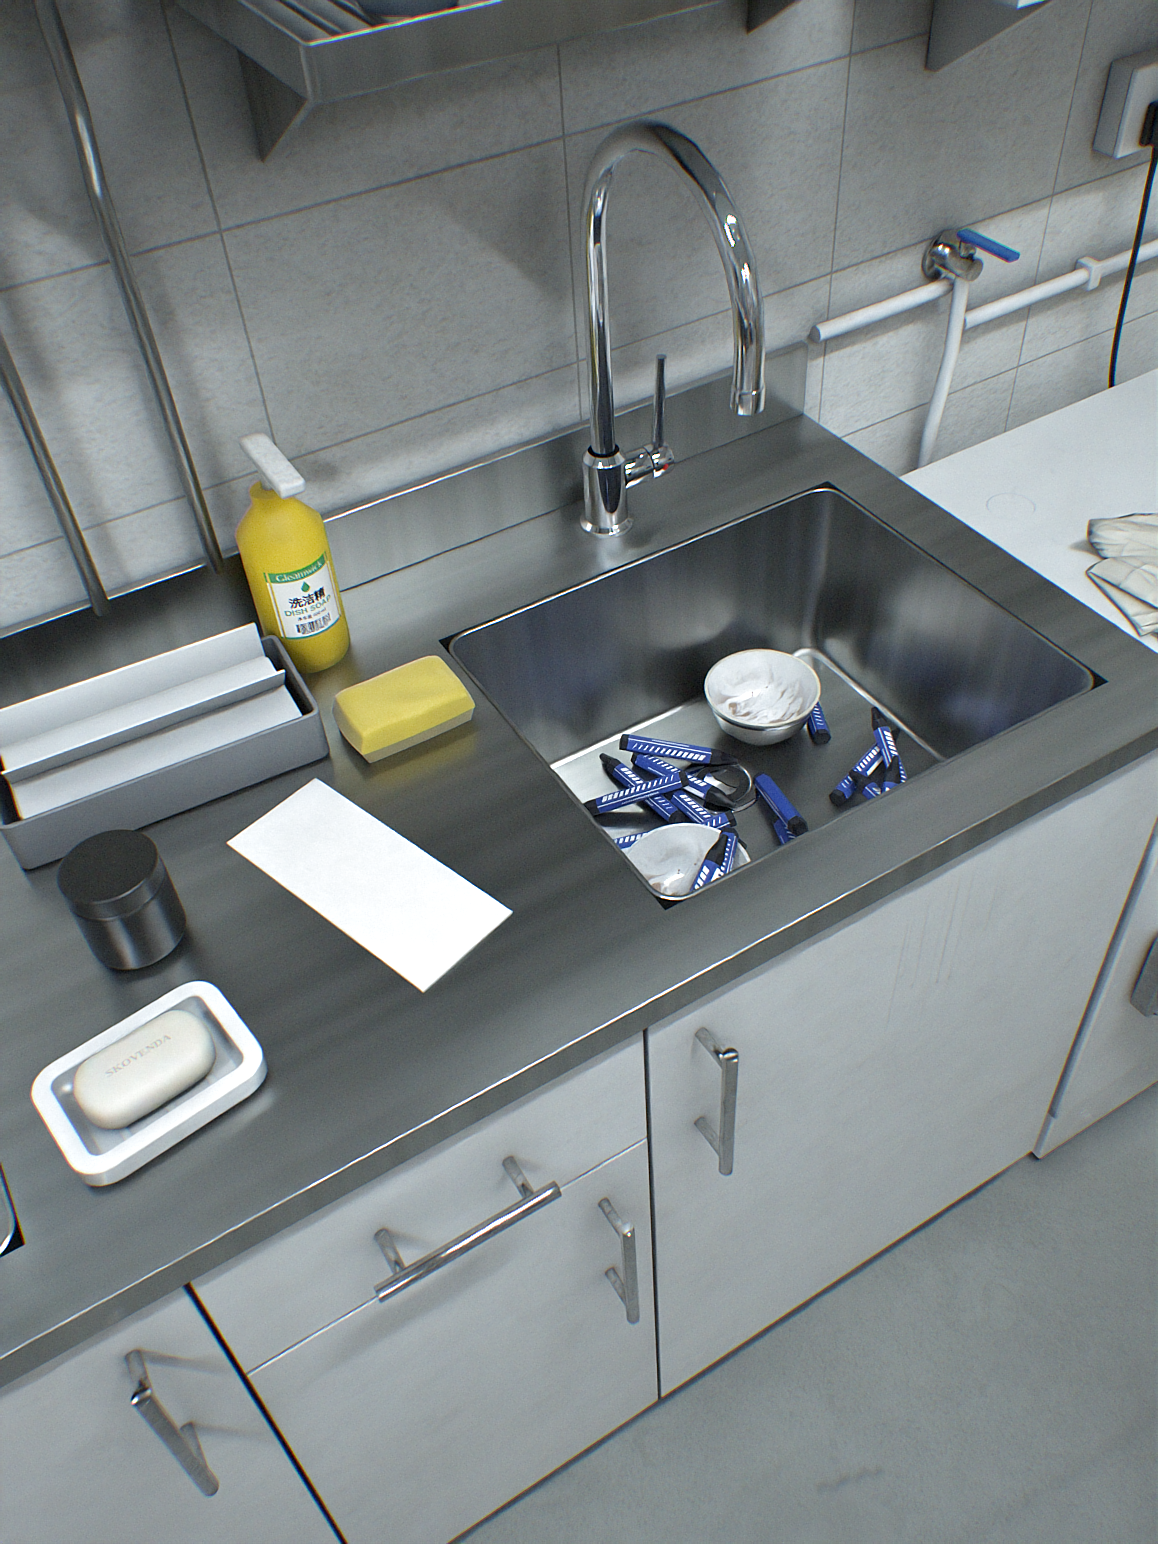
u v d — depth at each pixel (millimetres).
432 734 1087
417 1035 886
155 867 899
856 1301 1605
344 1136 836
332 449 1158
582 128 1102
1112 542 1366
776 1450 1493
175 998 891
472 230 1104
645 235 1196
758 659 1367
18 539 1058
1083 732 1057
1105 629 1144
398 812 1033
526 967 921
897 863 970
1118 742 1047
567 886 971
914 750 1328
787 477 1335
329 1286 918
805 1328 1585
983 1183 1703
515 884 975
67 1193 819
